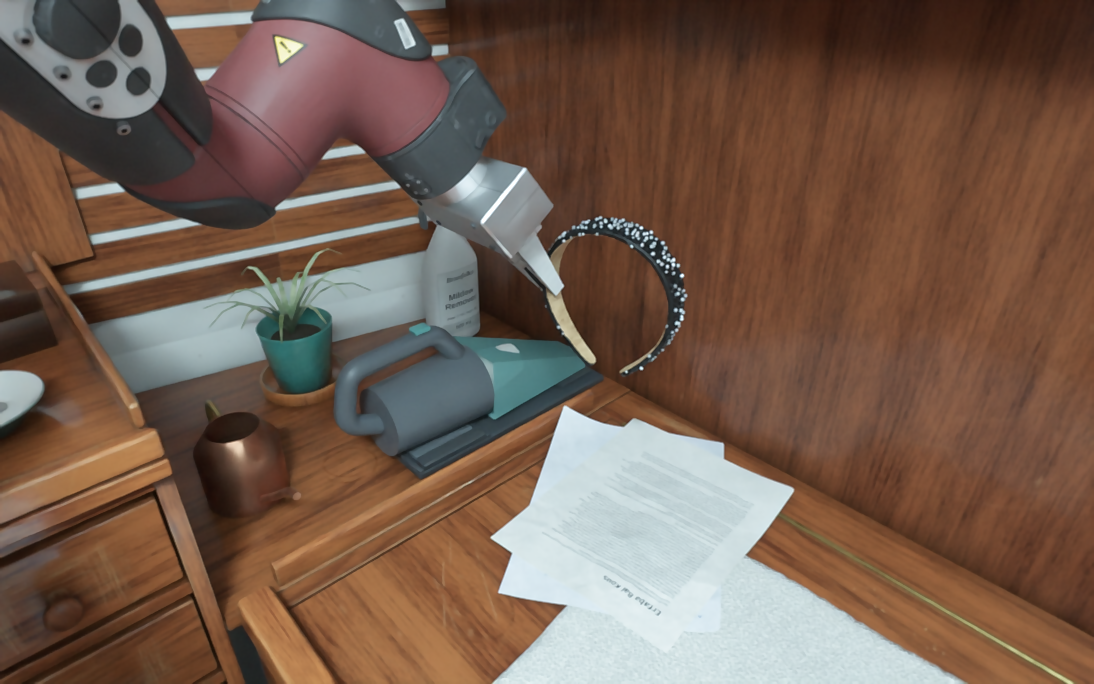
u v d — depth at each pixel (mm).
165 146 331
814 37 624
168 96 314
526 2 883
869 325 676
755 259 752
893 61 581
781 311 748
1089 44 482
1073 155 509
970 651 598
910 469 693
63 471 493
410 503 770
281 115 422
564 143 917
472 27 979
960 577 668
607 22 796
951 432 648
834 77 622
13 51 250
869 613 637
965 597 648
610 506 771
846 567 685
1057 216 529
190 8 859
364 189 1075
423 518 768
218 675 675
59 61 259
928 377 648
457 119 506
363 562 716
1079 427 565
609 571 684
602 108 846
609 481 807
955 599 646
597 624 634
